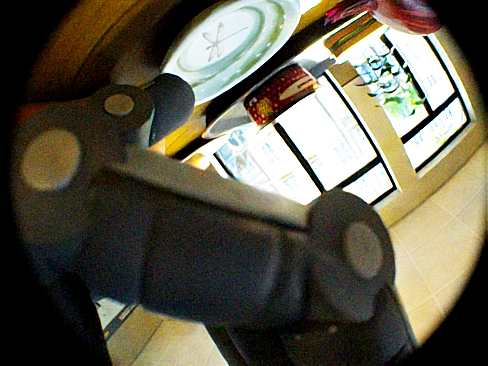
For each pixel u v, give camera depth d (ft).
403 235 5.777
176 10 0.239
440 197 5.513
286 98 0.909
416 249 4.812
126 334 8.287
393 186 6.766
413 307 3.287
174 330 9.187
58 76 0.177
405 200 6.321
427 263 4.046
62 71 0.177
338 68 5.874
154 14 0.219
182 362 6.155
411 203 6.284
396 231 6.227
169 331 9.318
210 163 7.509
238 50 0.442
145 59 0.302
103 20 0.165
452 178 5.549
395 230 6.311
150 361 6.871
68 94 0.222
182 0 0.226
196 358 6.148
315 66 1.355
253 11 0.316
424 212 5.729
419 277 3.912
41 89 0.165
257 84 0.687
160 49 0.306
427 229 5.030
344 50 0.812
